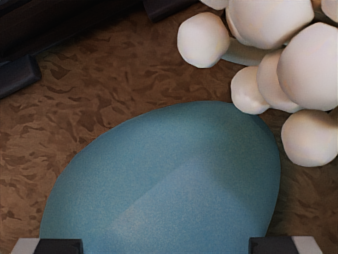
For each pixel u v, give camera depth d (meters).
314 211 0.249
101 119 0.281
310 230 0.249
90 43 0.288
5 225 0.286
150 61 0.279
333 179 0.249
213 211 0.209
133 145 0.217
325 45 0.170
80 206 0.213
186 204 0.207
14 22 0.255
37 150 0.287
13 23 0.256
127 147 0.217
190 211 0.207
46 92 0.291
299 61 0.171
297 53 0.172
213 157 0.213
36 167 0.286
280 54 0.187
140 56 0.280
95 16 0.272
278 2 0.174
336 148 0.189
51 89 0.290
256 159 0.218
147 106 0.276
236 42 0.213
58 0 0.252
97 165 0.217
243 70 0.199
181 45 0.200
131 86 0.279
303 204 0.251
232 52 0.212
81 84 0.286
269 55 0.189
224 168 0.213
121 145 0.218
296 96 0.175
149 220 0.206
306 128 0.188
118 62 0.283
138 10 0.284
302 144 0.188
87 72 0.286
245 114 0.226
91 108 0.283
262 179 0.219
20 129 0.291
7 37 0.269
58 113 0.287
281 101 0.186
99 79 0.284
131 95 0.279
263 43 0.180
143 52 0.280
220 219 0.210
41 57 0.294
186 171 0.210
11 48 0.278
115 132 0.226
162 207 0.207
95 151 0.222
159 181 0.209
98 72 0.285
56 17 0.268
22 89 0.294
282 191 0.254
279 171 0.228
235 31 0.199
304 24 0.179
